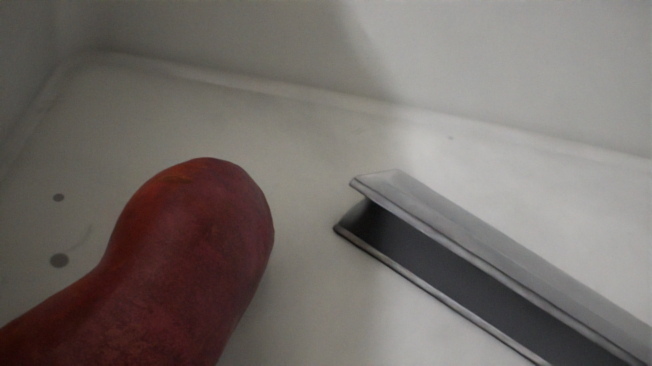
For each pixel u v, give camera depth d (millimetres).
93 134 421
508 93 460
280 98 471
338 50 455
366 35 446
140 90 457
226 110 454
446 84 461
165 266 264
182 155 419
